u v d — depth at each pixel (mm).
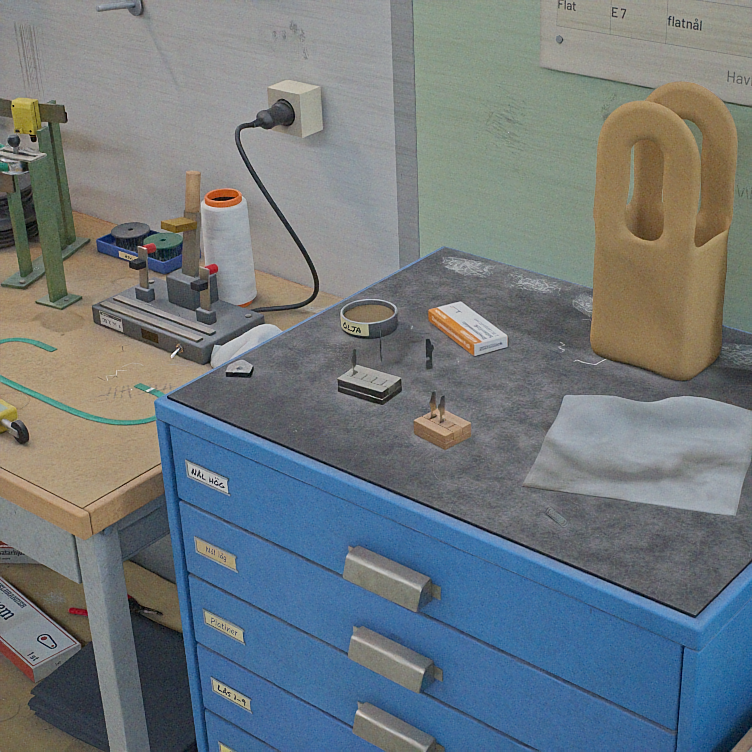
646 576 1378
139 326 2158
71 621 2745
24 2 2526
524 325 1853
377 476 1552
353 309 1877
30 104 2353
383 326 1832
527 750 1538
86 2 2418
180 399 1718
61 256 2284
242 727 1891
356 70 2090
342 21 2071
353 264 2248
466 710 1578
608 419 1596
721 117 1634
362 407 1684
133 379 2066
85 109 2531
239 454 1667
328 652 1702
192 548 1804
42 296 2326
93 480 1833
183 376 2068
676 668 1353
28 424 1965
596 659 1417
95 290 2338
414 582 1528
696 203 1600
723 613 1342
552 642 1448
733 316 1839
